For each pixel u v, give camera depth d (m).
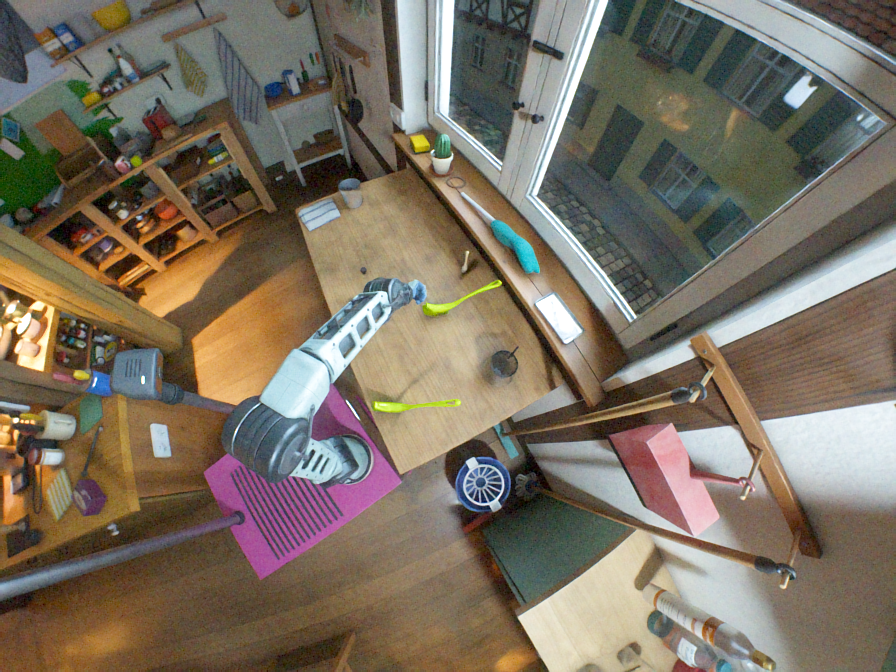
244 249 2.109
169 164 1.710
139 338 1.438
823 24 0.106
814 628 0.218
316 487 0.936
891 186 0.128
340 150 2.259
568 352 0.713
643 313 0.564
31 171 1.034
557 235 0.721
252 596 1.200
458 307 0.927
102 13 0.667
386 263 0.988
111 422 0.715
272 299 1.926
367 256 0.999
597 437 0.787
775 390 0.264
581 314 0.756
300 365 0.415
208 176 2.043
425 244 1.022
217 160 1.639
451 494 1.491
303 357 0.419
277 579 1.256
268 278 1.995
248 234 2.174
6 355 0.766
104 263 1.627
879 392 0.145
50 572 0.242
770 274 0.298
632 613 0.571
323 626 1.169
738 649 0.272
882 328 0.135
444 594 1.274
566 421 0.722
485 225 0.866
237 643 1.071
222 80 1.453
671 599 0.467
